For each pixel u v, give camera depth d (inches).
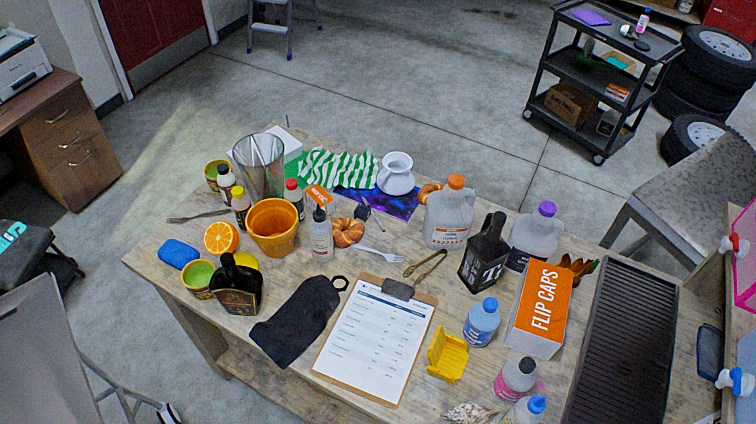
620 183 109.44
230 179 49.39
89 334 77.44
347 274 47.36
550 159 114.47
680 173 66.67
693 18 172.46
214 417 69.21
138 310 81.55
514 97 133.10
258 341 41.55
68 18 99.47
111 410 68.44
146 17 121.34
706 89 116.31
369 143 116.10
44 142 82.07
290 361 40.59
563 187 107.63
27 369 37.77
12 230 73.49
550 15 176.49
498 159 113.63
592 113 116.98
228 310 42.75
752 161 69.96
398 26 162.07
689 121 115.56
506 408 38.19
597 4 105.98
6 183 100.53
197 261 43.86
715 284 44.42
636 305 44.39
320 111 124.85
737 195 63.85
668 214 60.52
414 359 41.08
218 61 142.60
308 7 171.78
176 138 115.73
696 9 180.76
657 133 124.83
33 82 81.86
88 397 36.68
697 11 179.13
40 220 95.29
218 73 137.58
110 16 110.38
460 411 36.43
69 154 88.72
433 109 127.13
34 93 79.79
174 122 120.36
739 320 29.81
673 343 41.38
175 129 118.29
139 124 119.64
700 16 173.63
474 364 40.99
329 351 41.32
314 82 134.77
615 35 95.59
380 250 49.60
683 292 46.59
